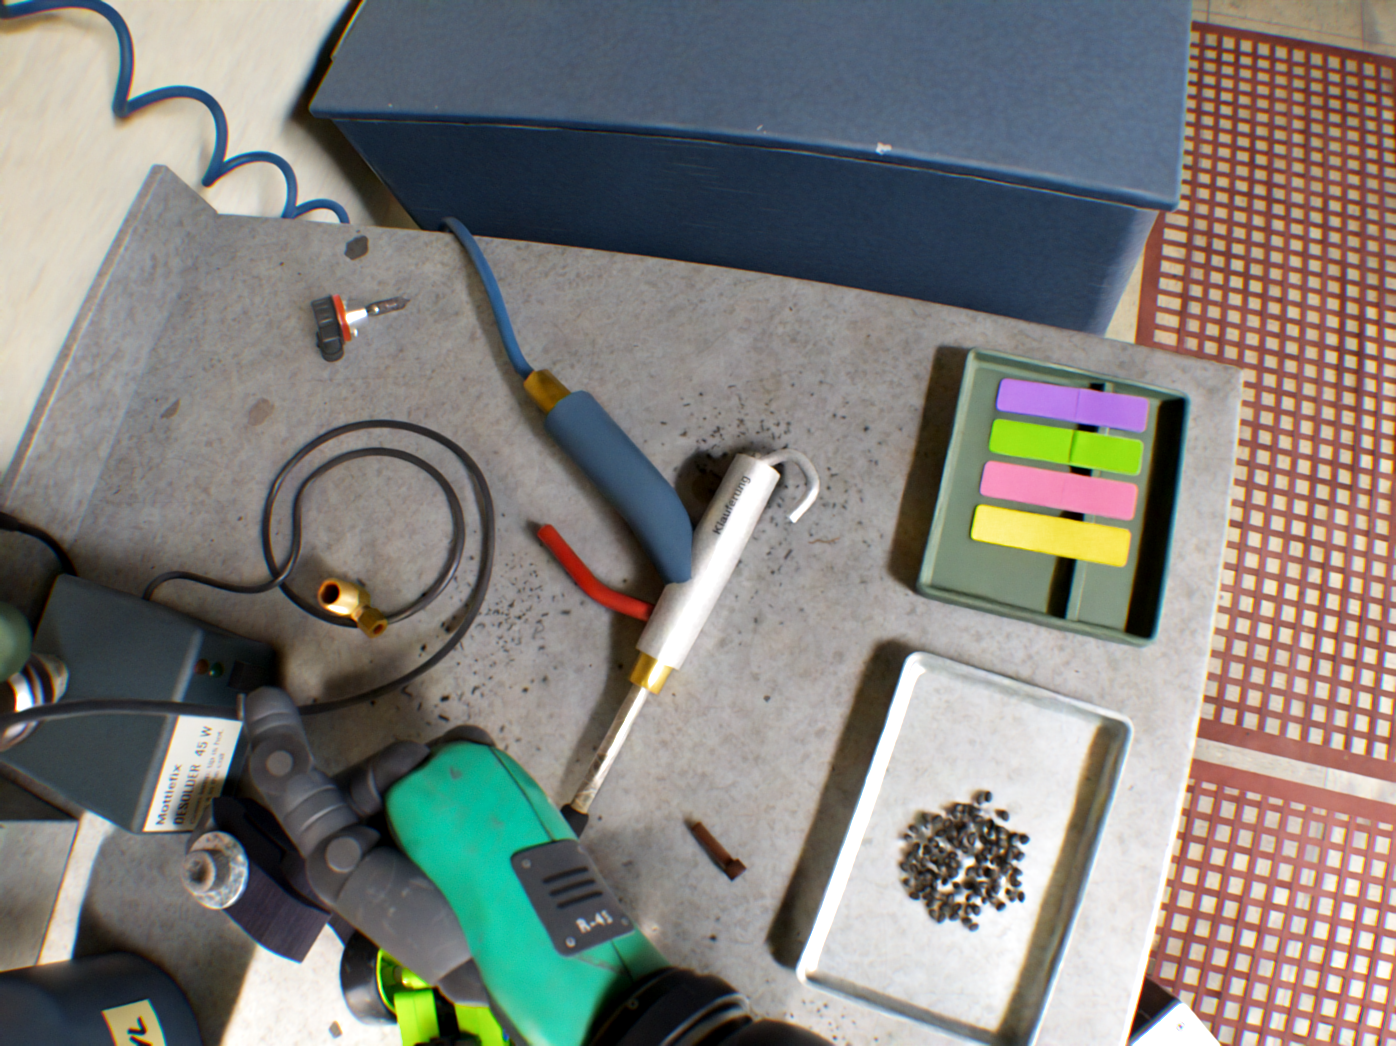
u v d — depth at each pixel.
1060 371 0.430
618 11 0.527
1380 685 1.137
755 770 0.419
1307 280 1.320
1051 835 0.380
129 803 0.395
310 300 0.551
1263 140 1.403
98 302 0.518
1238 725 1.168
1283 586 1.205
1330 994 1.042
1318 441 1.249
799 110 0.477
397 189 0.648
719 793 0.419
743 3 0.509
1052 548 0.408
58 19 0.473
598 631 0.452
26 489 0.497
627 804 0.425
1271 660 1.181
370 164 0.621
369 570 0.487
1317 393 1.269
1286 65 1.438
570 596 0.460
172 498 0.531
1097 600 0.405
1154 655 0.396
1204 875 1.123
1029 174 0.441
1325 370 1.278
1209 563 0.402
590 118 0.505
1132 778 0.383
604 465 0.445
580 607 0.458
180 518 0.526
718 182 0.537
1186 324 1.345
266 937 0.363
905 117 0.463
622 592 0.455
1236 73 1.450
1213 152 1.415
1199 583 0.400
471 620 0.459
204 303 0.572
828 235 0.560
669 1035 0.249
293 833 0.292
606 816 0.426
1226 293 1.342
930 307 0.466
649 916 0.408
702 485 0.463
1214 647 1.207
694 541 0.429
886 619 0.426
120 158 0.546
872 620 0.427
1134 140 0.433
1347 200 1.343
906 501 0.440
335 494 0.506
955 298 0.587
